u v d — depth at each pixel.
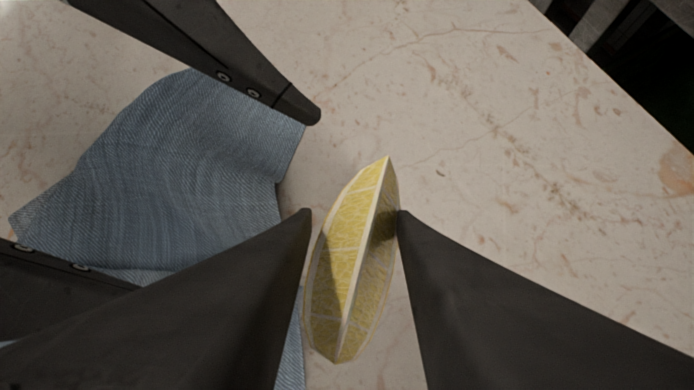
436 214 0.261
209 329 0.053
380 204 0.115
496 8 0.320
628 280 0.240
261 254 0.082
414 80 0.300
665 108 0.906
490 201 0.262
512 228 0.255
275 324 0.071
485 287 0.067
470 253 0.085
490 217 0.259
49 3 0.350
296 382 0.225
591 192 0.261
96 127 0.300
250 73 0.099
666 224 0.251
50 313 0.078
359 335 0.106
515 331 0.053
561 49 0.303
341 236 0.119
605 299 0.237
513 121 0.283
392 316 0.240
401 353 0.232
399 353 0.232
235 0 0.339
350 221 0.119
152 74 0.315
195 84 0.281
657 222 0.251
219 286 0.066
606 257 0.245
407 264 0.101
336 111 0.294
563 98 0.287
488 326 0.055
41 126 0.303
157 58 0.321
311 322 0.110
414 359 0.231
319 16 0.327
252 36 0.324
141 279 0.248
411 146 0.280
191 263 0.257
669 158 0.266
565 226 0.254
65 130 0.301
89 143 0.296
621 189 0.261
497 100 0.290
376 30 0.319
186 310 0.058
